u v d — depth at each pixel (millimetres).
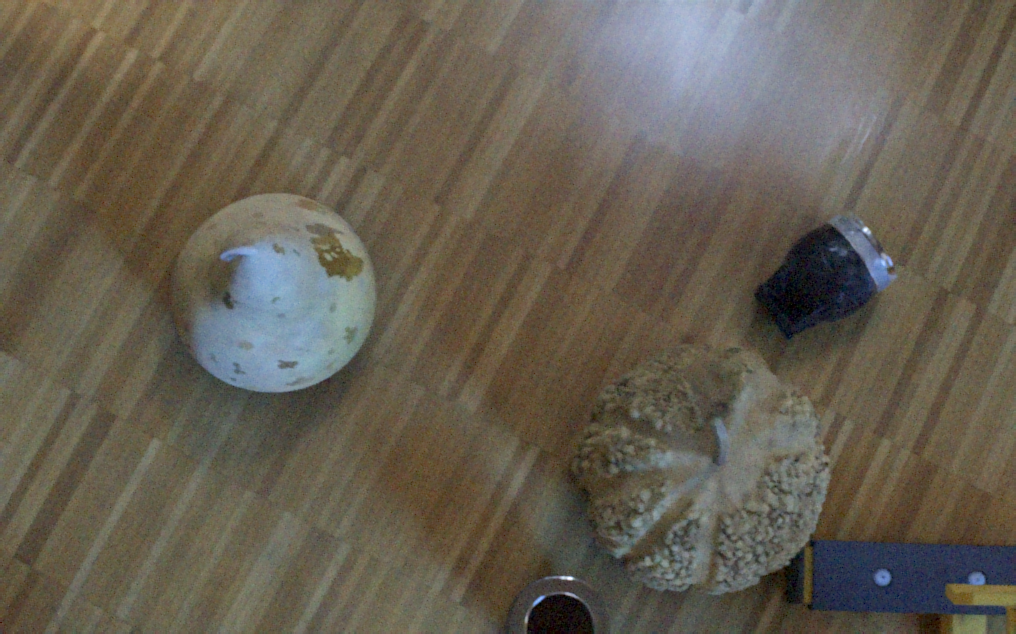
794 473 1064
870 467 1252
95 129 1293
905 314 1282
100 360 1249
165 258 1270
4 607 1201
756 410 1081
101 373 1247
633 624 1217
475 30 1324
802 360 1270
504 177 1296
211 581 1213
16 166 1283
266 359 1128
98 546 1215
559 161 1301
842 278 1200
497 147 1301
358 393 1251
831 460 1252
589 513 1122
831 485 1247
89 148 1289
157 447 1235
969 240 1298
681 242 1289
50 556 1212
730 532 1053
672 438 1071
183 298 1141
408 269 1275
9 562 1209
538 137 1305
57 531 1217
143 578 1211
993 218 1304
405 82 1312
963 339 1279
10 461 1228
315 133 1299
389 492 1234
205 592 1211
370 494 1233
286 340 1118
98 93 1300
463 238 1283
